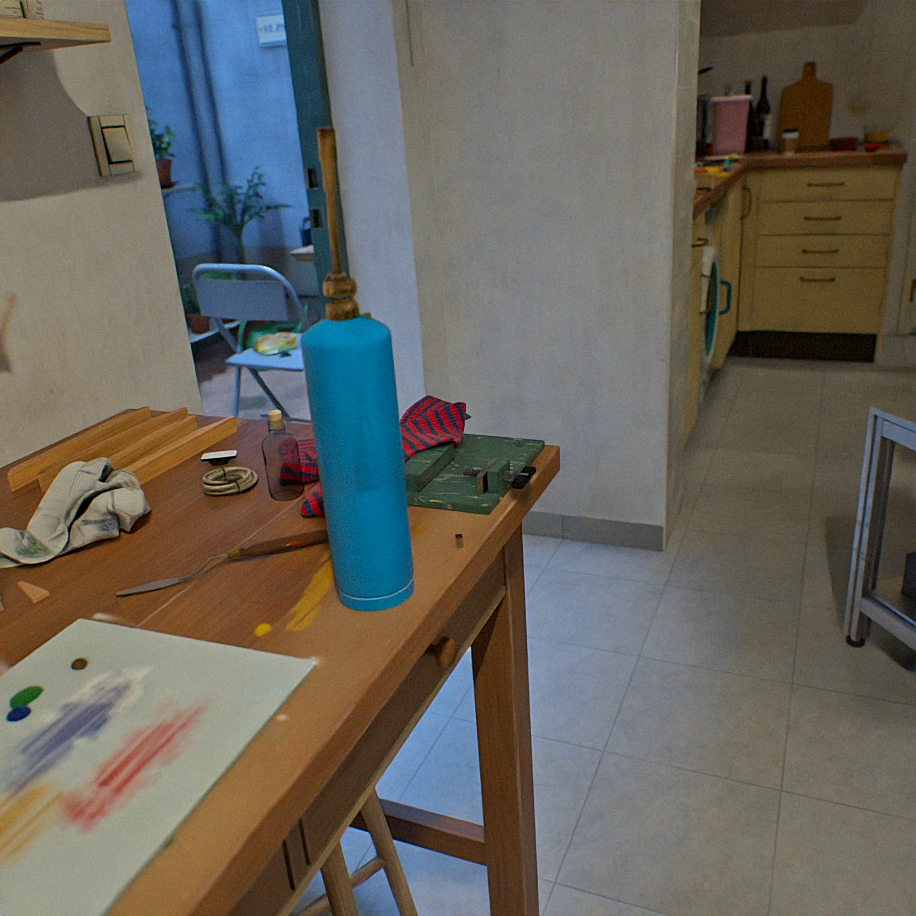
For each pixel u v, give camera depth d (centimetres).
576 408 237.2
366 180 218.5
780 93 407.9
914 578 183.5
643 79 199.6
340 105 213.7
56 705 64.9
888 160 348.3
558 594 226.1
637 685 189.4
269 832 54.6
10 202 112.6
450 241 233.1
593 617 215.1
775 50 402.1
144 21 432.7
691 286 260.7
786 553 237.7
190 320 430.8
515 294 231.6
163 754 59.1
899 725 172.2
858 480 277.3
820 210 366.4
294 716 62.8
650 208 209.8
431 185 226.9
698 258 268.7
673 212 208.2
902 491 267.9
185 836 52.9
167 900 48.7
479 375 245.0
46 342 119.7
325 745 60.2
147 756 59.0
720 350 347.5
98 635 73.5
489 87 213.8
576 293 225.0
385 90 207.8
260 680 66.1
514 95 212.2
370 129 213.0
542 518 254.0
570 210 217.5
